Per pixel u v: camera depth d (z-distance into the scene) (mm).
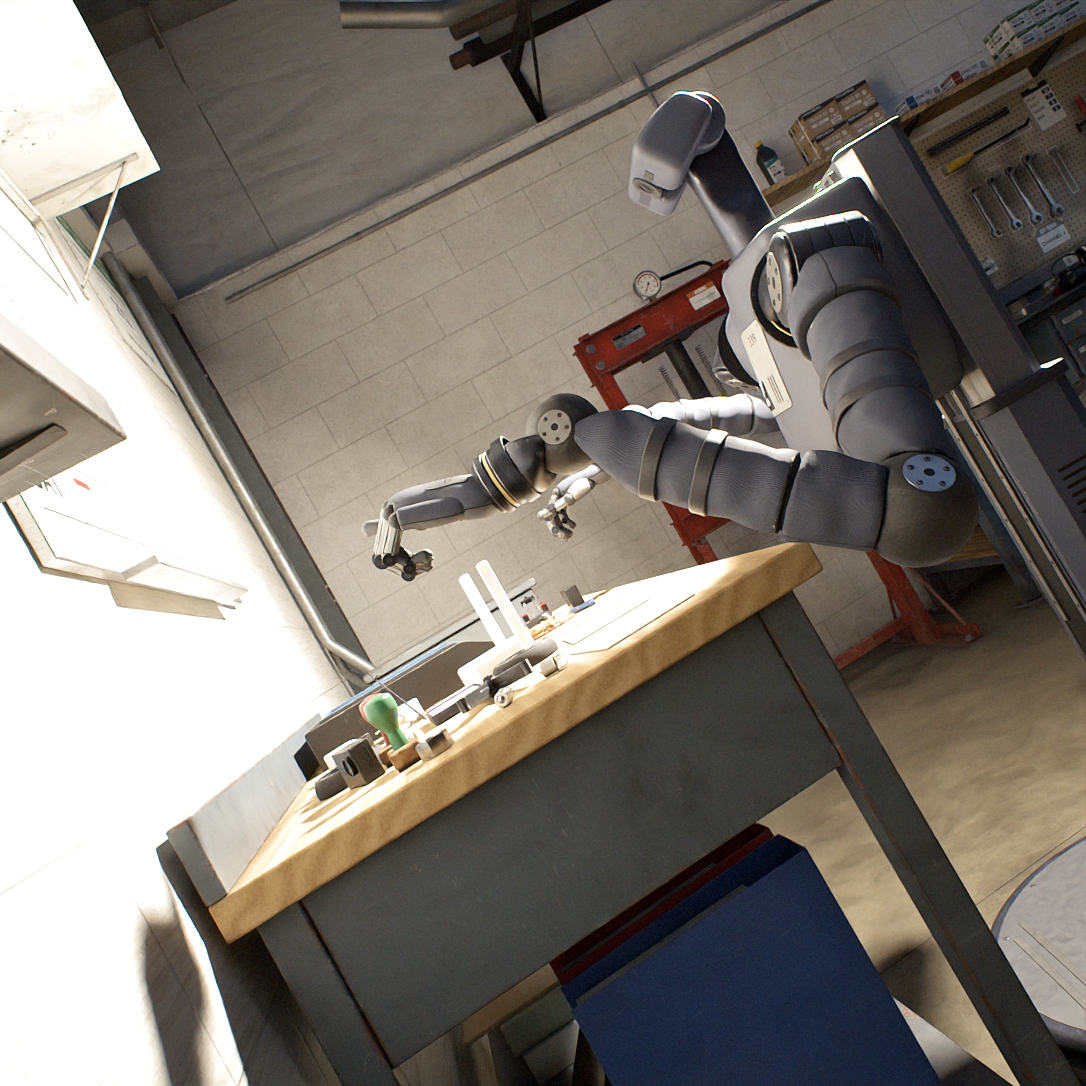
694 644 885
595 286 4213
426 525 887
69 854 642
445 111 4355
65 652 844
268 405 3952
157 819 837
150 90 4170
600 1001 958
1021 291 4458
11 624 762
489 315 4129
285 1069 811
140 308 3289
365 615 3921
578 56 4473
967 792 2460
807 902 999
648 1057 959
